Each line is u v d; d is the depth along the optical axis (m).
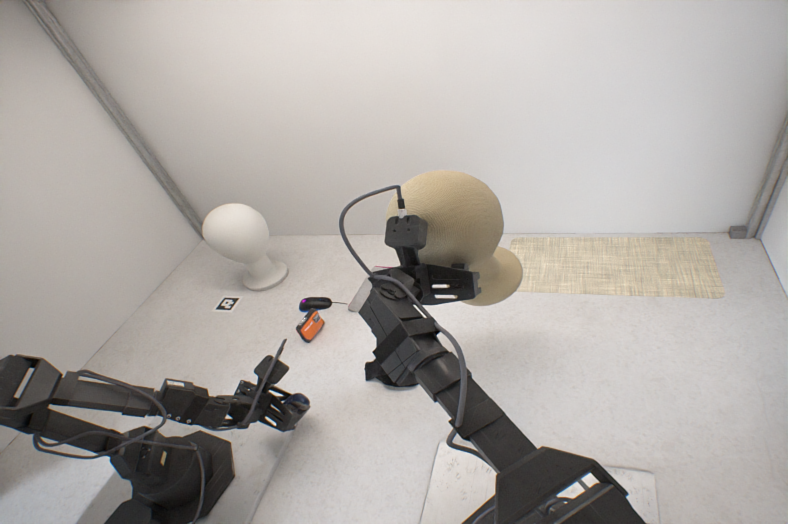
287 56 1.103
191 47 1.148
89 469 1.019
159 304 1.456
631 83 0.954
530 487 0.380
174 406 0.743
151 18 1.115
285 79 1.152
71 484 0.999
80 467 1.029
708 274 1.070
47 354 1.210
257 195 1.499
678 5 0.834
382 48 1.031
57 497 0.981
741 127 0.965
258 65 1.140
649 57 0.909
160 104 1.312
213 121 1.311
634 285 1.093
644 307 1.038
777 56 0.855
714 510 0.708
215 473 0.916
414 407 0.967
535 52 0.956
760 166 1.017
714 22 0.839
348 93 1.138
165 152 1.455
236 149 1.371
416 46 1.009
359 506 0.829
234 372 1.156
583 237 1.266
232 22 1.071
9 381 0.650
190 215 1.623
